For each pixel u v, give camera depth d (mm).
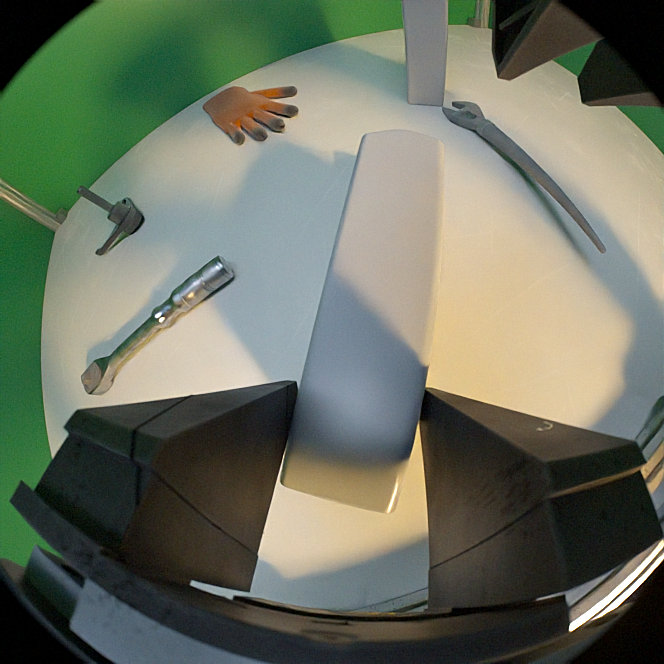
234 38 315
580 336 182
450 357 207
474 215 229
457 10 313
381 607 157
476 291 213
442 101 264
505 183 230
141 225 331
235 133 306
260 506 75
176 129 396
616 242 186
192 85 378
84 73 211
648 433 128
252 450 71
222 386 241
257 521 71
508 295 206
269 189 286
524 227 215
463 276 219
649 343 156
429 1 125
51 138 276
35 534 173
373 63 332
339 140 286
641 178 185
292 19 311
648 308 162
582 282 191
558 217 209
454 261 223
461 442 61
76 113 274
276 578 188
